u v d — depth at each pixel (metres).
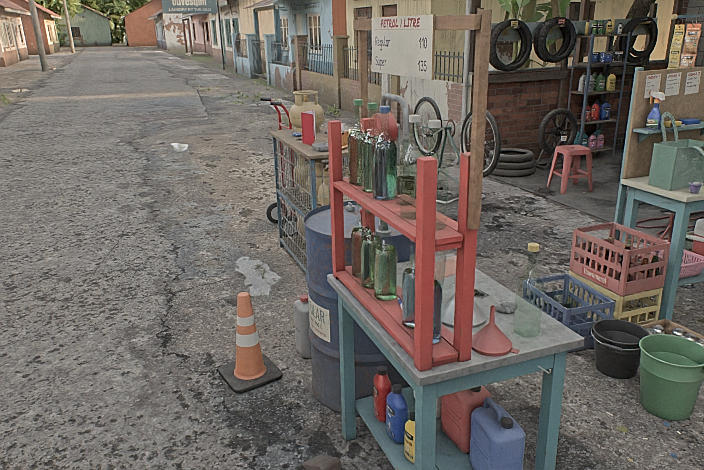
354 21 2.112
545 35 6.936
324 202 3.969
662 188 3.352
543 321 1.987
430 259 1.606
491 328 1.808
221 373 3.079
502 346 1.793
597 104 7.497
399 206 1.893
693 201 3.256
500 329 1.941
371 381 2.676
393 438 2.318
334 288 2.329
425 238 1.580
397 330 1.876
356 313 2.120
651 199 3.441
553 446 2.030
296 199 4.214
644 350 2.678
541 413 2.015
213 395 2.933
